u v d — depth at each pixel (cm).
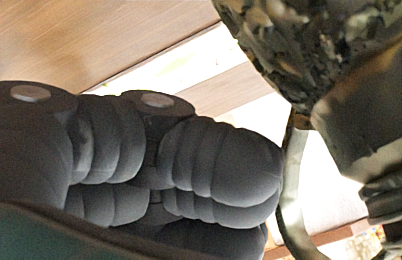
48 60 21.7
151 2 19.7
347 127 7.9
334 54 7.2
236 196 9.3
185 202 11.0
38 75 22.8
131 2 19.2
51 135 7.8
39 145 7.3
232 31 9.4
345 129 7.9
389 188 7.7
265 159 9.2
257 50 8.7
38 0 17.2
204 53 25.1
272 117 241.4
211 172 9.3
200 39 23.6
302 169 234.7
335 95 7.8
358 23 6.7
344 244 1015.1
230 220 10.9
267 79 9.8
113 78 25.4
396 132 6.9
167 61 24.8
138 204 11.0
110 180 9.6
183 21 22.0
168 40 23.4
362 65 7.1
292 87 8.9
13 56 20.4
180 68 26.0
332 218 228.4
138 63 24.9
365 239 1119.3
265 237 12.6
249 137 9.4
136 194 10.9
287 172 13.0
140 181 9.7
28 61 21.2
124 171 9.3
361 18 6.6
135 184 9.7
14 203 5.2
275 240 239.5
